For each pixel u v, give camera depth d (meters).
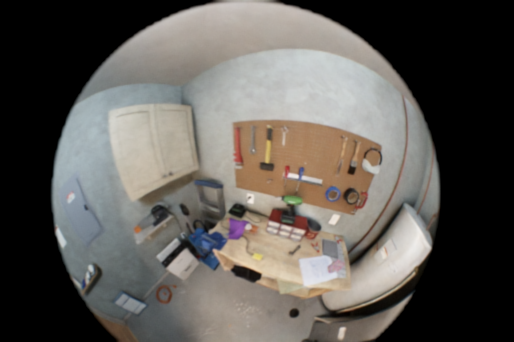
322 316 0.502
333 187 0.561
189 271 1.105
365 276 0.329
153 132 0.511
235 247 0.744
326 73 0.239
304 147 0.575
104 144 0.261
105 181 0.353
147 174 0.575
